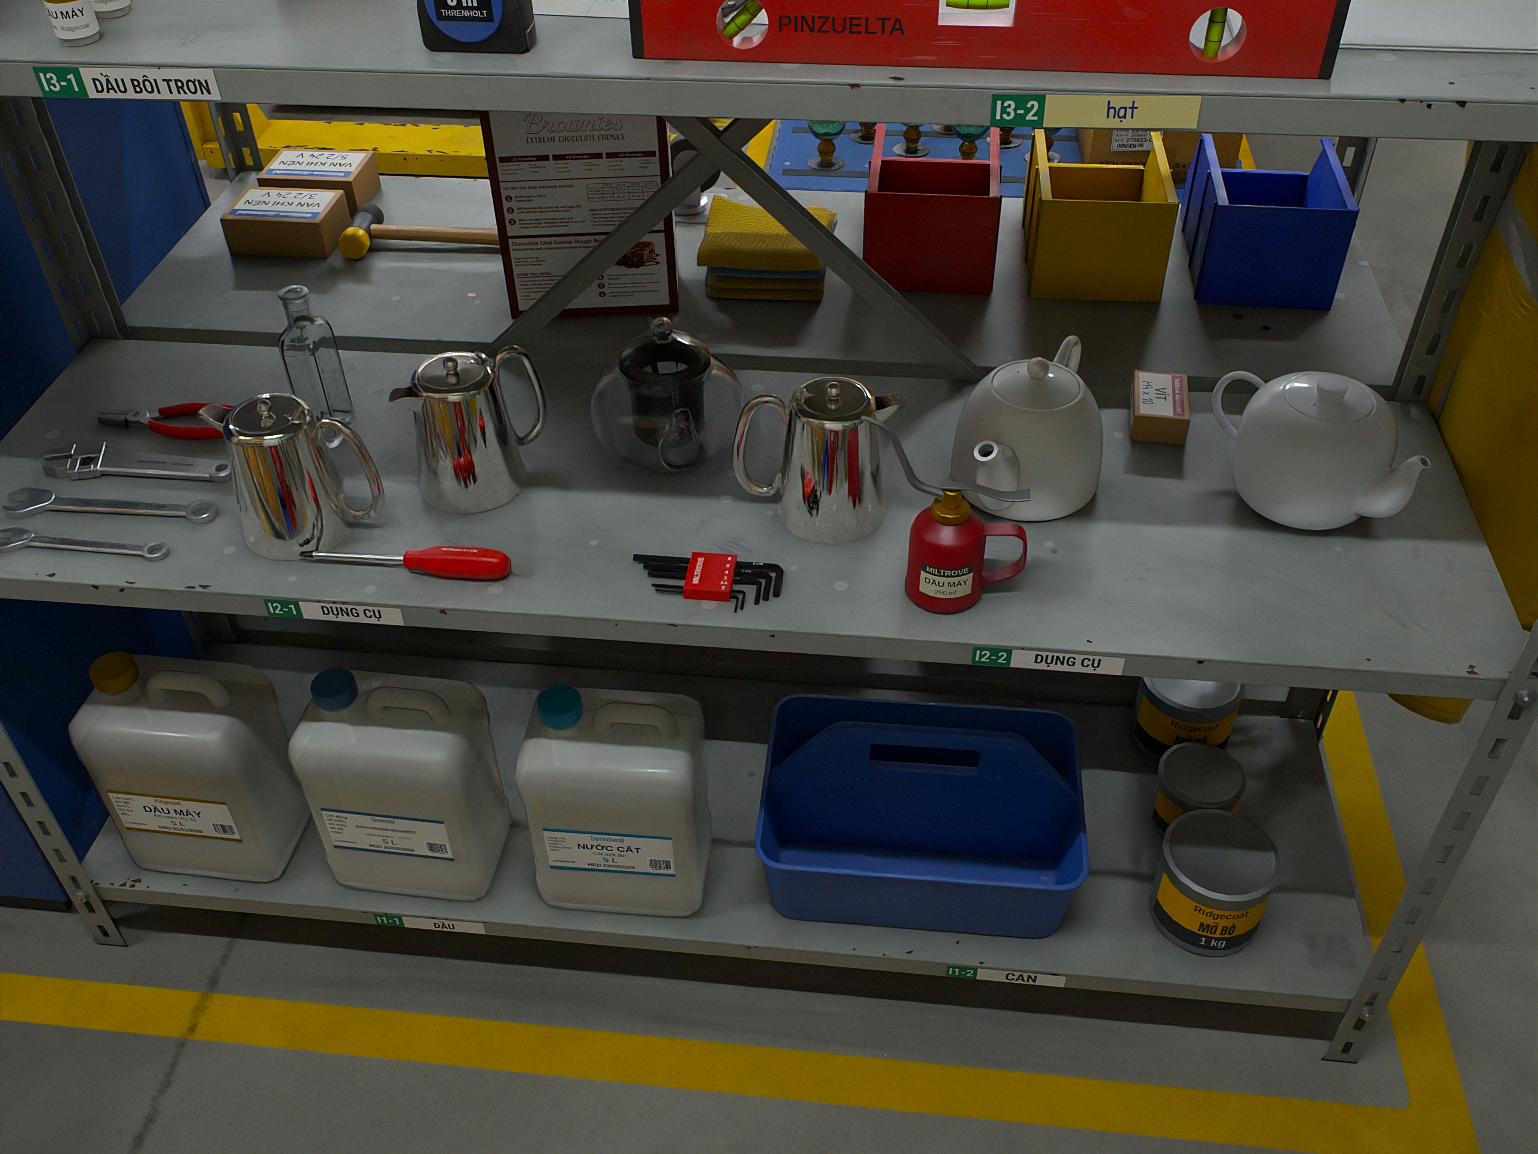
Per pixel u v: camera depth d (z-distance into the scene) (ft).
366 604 4.140
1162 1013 5.288
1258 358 5.021
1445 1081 5.061
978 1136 4.939
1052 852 5.299
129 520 4.443
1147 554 4.223
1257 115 2.866
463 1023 5.313
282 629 6.407
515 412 4.855
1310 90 2.833
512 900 5.259
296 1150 4.949
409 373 5.054
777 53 2.979
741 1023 5.290
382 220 5.848
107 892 5.368
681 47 2.997
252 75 3.066
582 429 4.771
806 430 4.084
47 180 4.859
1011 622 4.011
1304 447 4.058
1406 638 3.930
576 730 4.779
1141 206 5.073
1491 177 4.258
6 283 4.993
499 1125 5.004
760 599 4.105
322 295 5.487
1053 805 5.117
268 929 5.648
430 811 4.894
